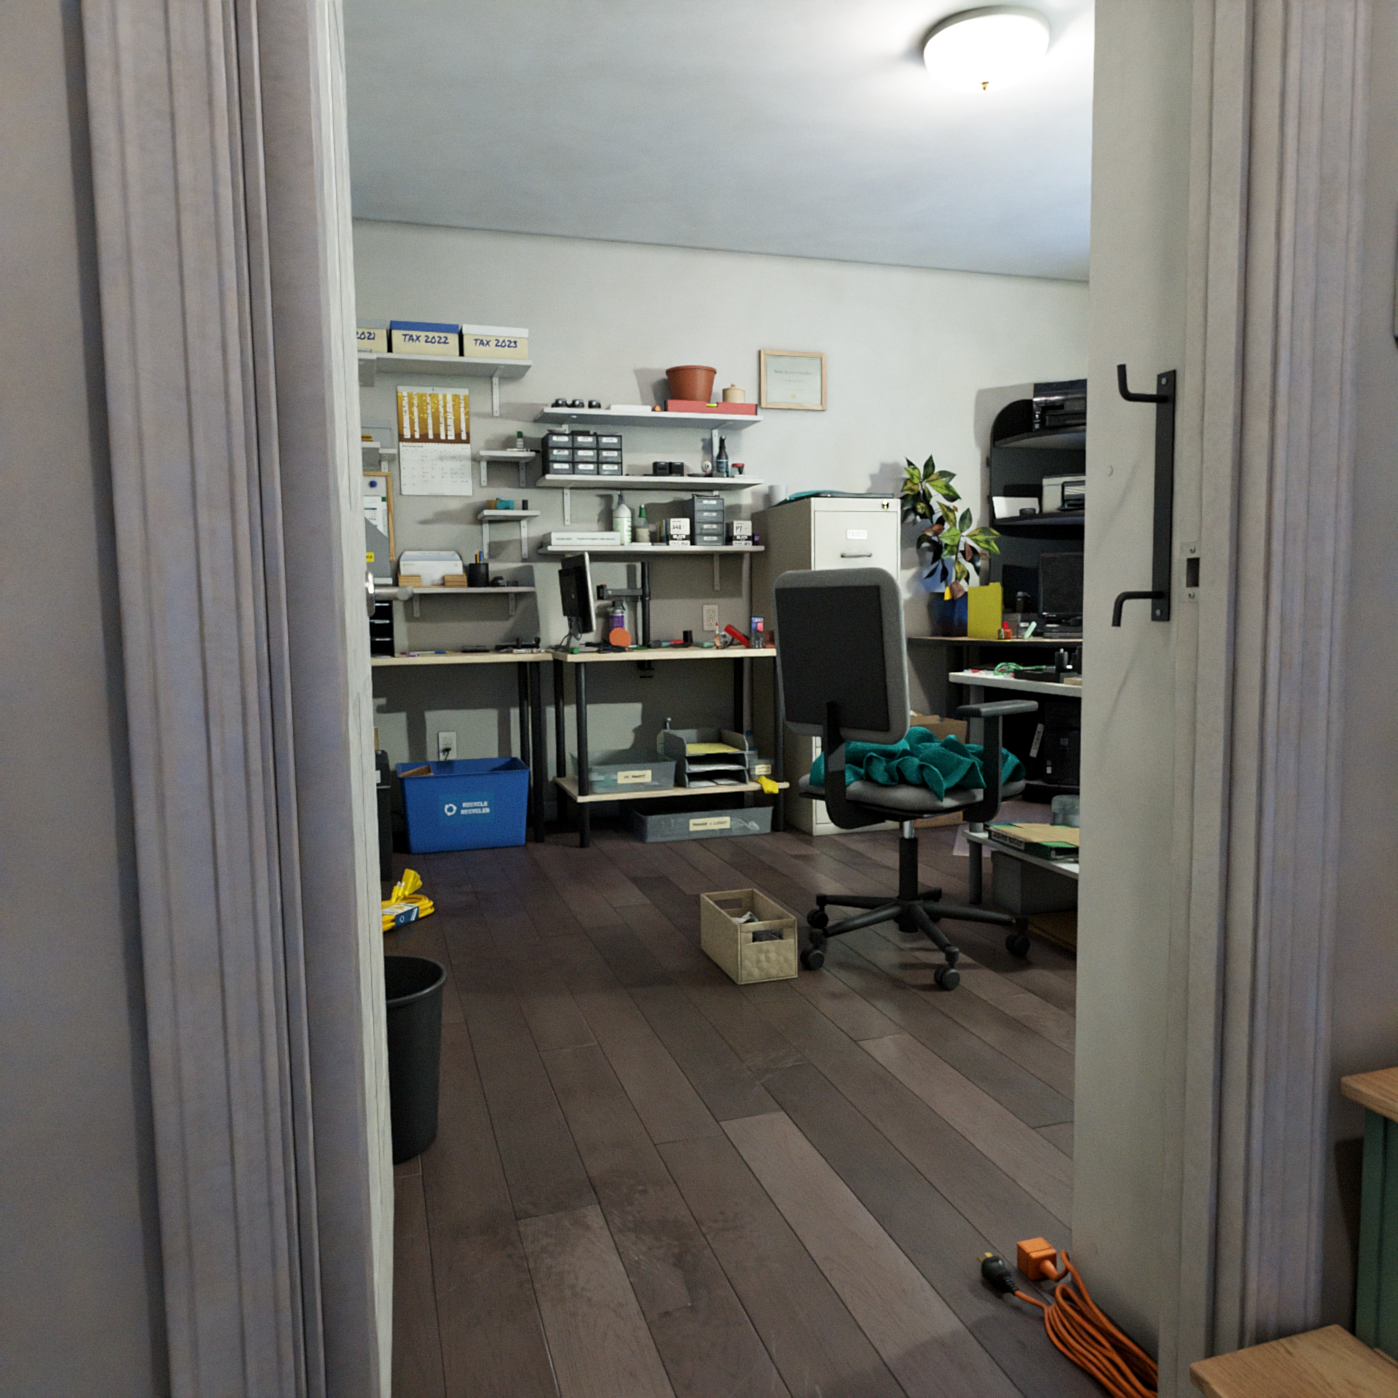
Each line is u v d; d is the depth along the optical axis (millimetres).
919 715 4897
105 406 660
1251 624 946
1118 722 1313
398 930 3082
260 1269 722
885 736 2508
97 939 683
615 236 4441
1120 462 1290
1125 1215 1339
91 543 664
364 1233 856
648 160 3688
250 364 690
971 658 5175
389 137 3477
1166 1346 1089
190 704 678
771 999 2499
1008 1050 2195
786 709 2735
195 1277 704
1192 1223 1031
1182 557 1021
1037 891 3150
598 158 3666
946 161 3736
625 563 4635
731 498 4751
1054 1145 1812
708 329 4656
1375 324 945
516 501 4476
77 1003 683
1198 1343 1030
